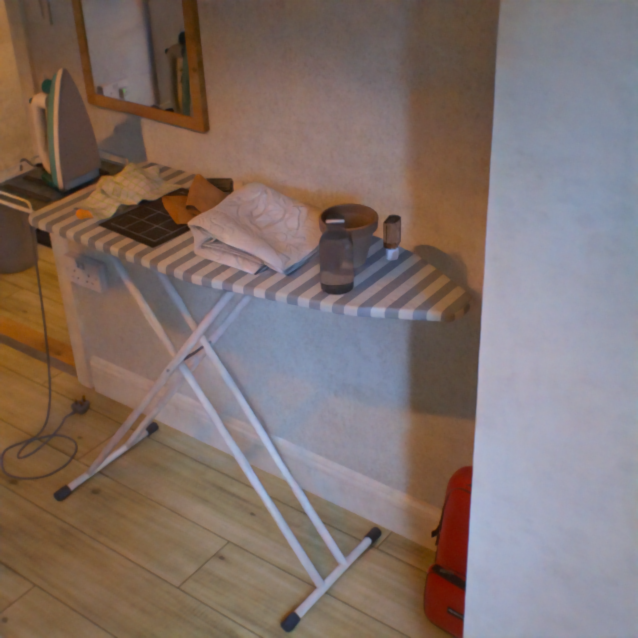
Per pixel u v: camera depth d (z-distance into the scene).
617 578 1.363
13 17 2.560
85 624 2.319
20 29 2.565
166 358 2.845
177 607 2.353
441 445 2.322
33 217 2.170
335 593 2.371
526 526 1.425
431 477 2.391
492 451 1.401
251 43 2.134
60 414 3.033
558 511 1.375
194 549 2.515
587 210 1.143
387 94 1.978
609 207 1.125
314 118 2.119
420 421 2.329
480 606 1.563
